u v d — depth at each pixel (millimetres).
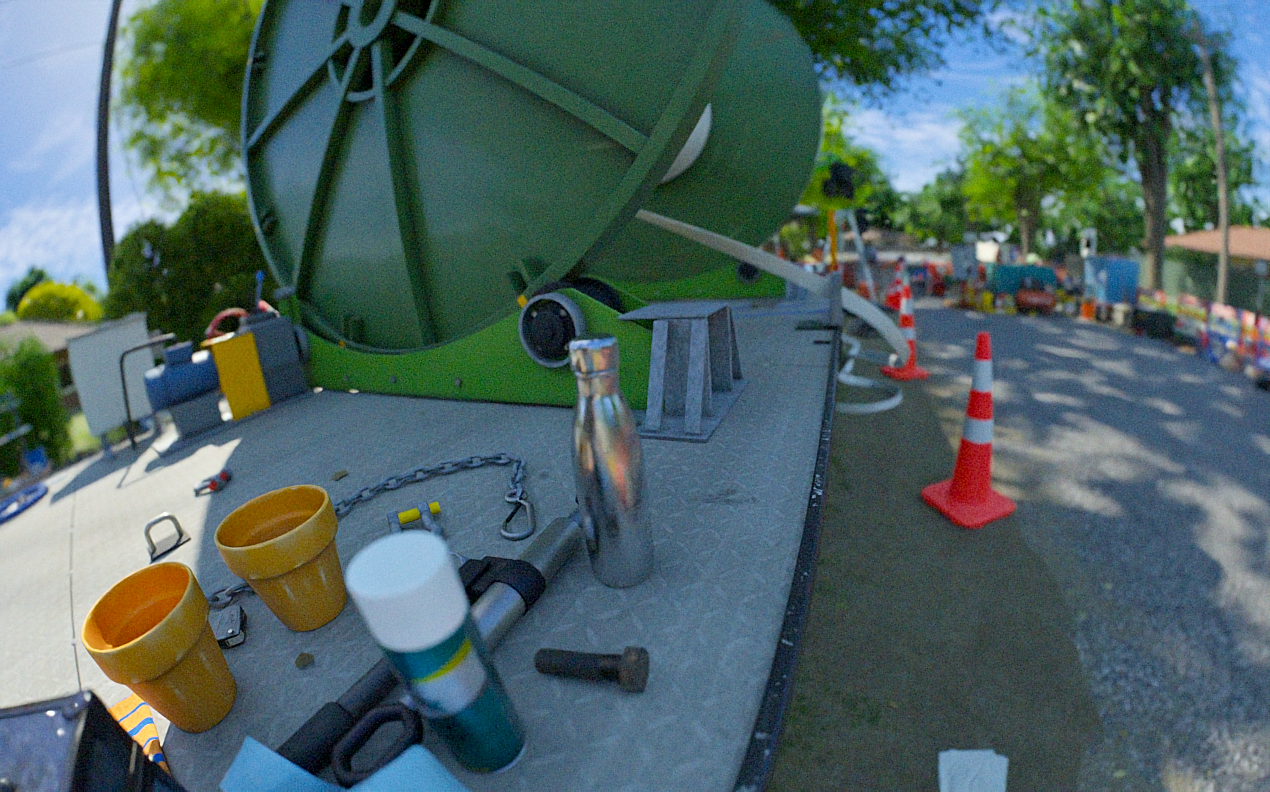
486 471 745
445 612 212
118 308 3029
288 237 1480
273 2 1147
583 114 839
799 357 1317
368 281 1326
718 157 2682
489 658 249
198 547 489
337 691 300
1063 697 890
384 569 207
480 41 914
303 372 1508
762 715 278
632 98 843
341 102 1092
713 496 617
